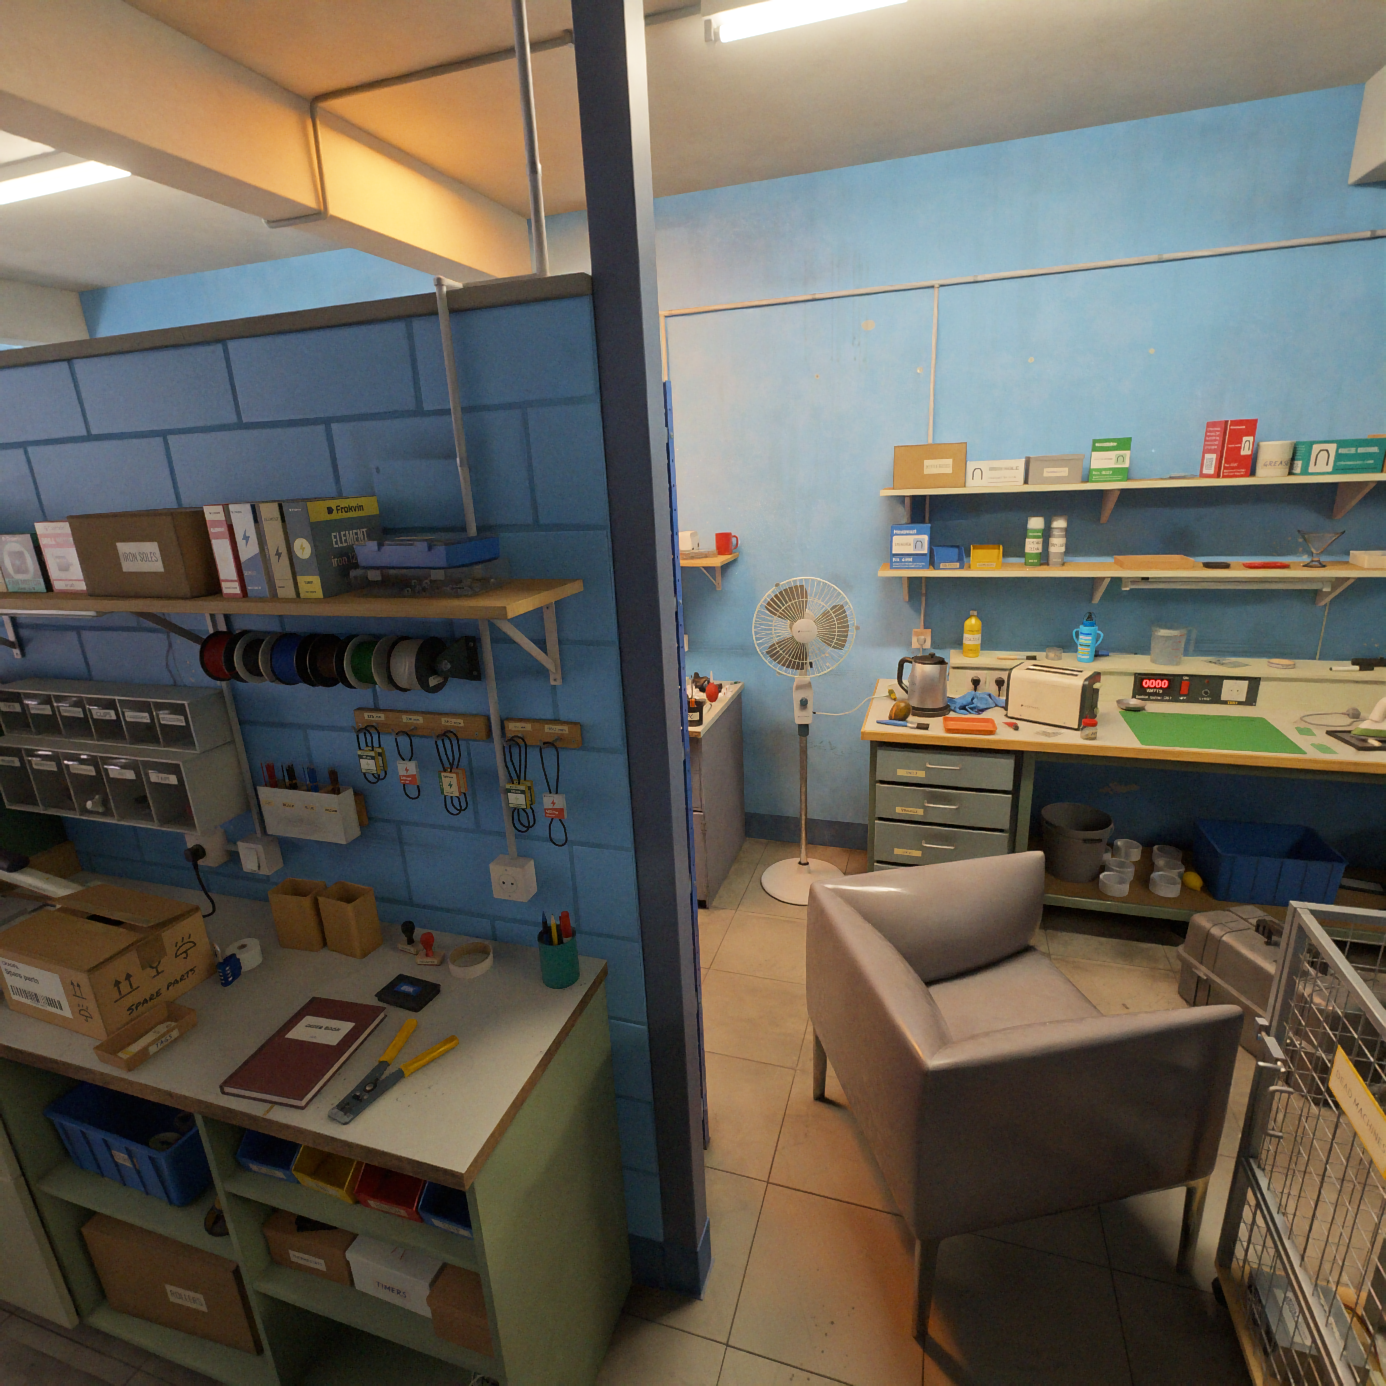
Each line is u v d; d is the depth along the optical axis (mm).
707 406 3284
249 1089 1214
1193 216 2599
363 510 1294
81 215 2988
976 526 3093
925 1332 1640
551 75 2095
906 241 2879
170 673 1676
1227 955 2386
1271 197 2523
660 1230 1709
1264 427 2707
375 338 1289
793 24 1751
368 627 1470
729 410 3260
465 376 1258
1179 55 2153
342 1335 1616
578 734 1374
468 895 1593
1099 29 1996
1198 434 2773
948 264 2859
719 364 3218
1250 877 2771
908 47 2040
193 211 3004
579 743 1379
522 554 1322
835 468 3196
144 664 1693
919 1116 1454
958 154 2751
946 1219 1524
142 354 1448
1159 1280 1731
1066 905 2903
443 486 1330
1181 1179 1621
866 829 3628
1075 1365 1578
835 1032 1902
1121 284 2715
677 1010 1521
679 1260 1726
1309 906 1382
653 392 1209
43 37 1543
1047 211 2719
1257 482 2556
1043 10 1896
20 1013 1448
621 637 1319
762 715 3623
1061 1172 1542
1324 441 2502
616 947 1512
